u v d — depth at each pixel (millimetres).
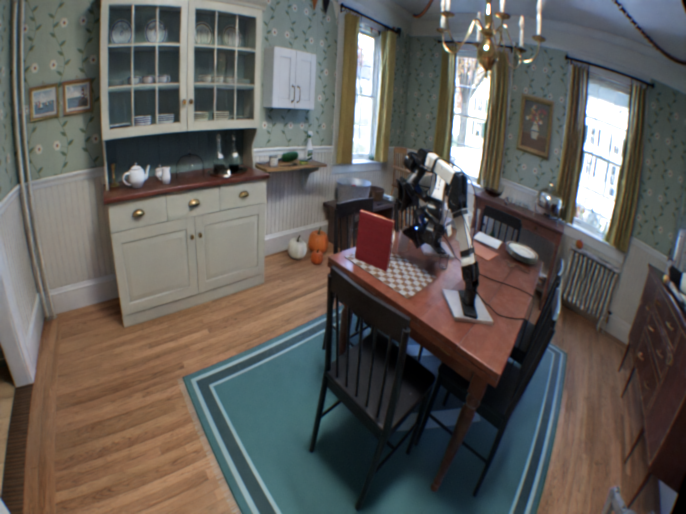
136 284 2149
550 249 2696
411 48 4086
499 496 1065
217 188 2366
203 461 1361
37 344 1778
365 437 1513
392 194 4693
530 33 2463
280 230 3483
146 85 1952
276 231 3452
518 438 1324
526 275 1432
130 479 1197
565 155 2332
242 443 1471
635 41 1222
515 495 1036
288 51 2714
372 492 1234
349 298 1048
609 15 1287
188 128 2234
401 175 4686
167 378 1811
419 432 1407
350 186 3425
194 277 2443
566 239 2487
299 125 3265
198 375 1860
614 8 1147
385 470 1329
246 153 2839
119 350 1957
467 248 1116
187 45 2046
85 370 1732
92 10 1781
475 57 3336
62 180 1989
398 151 4181
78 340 1962
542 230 2421
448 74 3526
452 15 1156
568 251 2473
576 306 2307
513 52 2725
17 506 851
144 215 2063
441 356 1117
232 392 1769
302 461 1397
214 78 2249
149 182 2242
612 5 1140
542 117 2569
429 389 1196
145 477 1226
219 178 2392
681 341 508
